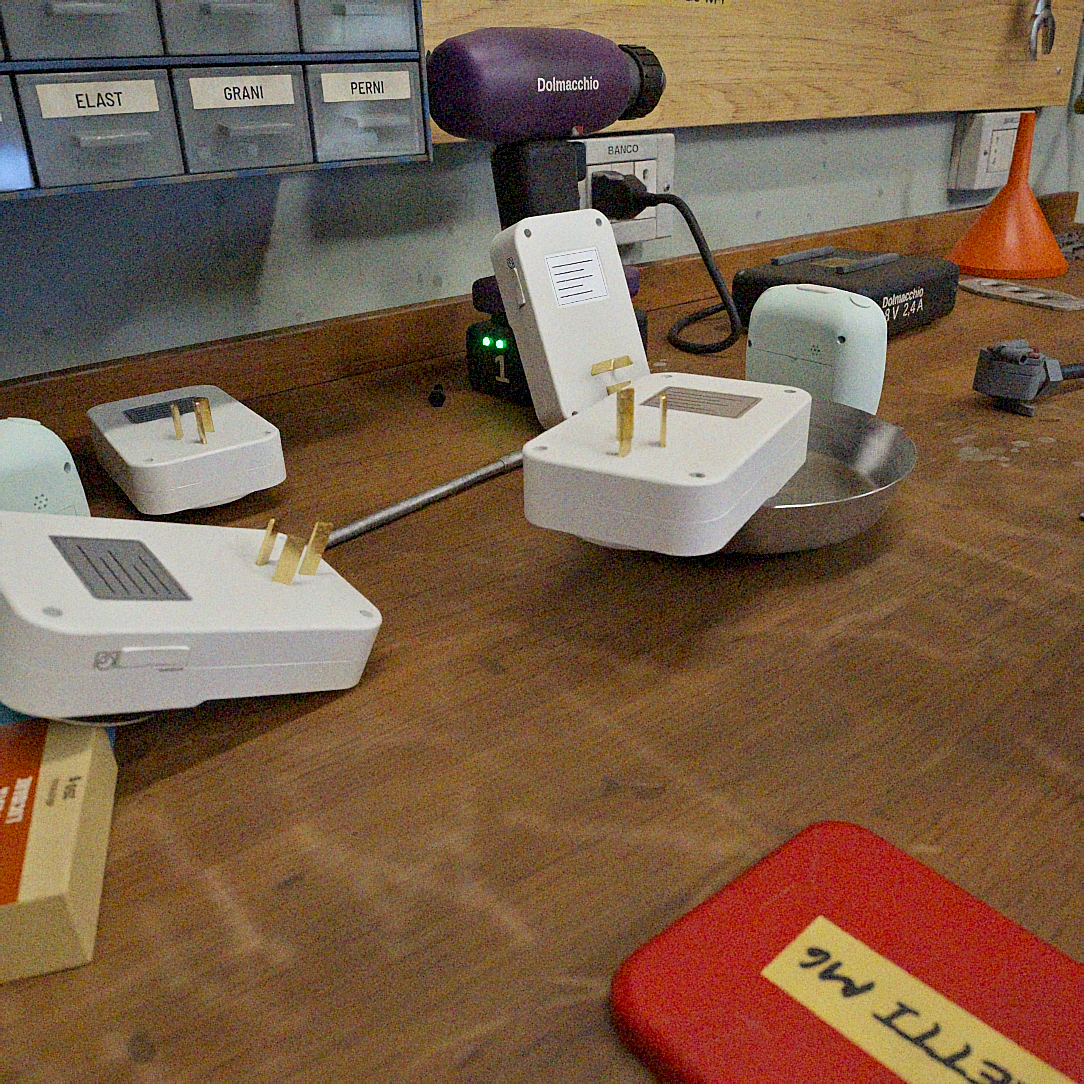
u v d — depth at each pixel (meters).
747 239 0.896
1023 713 0.290
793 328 0.492
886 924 0.207
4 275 0.527
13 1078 0.190
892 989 0.192
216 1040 0.198
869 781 0.265
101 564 0.270
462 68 0.489
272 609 0.287
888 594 0.360
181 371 0.589
